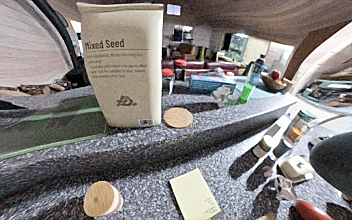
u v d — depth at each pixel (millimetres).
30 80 1190
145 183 340
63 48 1776
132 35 151
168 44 6144
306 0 1729
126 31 146
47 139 210
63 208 230
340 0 1641
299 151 460
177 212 275
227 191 331
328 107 1090
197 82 470
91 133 255
